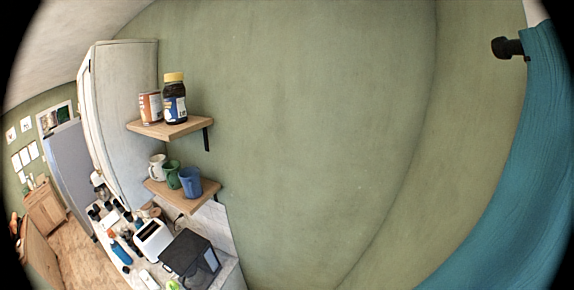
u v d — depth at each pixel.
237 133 0.542
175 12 0.415
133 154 0.522
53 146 0.392
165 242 0.797
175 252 0.584
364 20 0.307
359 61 0.357
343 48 0.355
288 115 0.468
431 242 0.219
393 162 0.427
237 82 0.471
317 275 0.760
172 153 0.709
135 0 0.320
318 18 0.338
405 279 0.246
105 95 0.336
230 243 0.853
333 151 0.471
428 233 0.240
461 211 0.165
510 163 0.055
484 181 0.128
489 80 0.114
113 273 0.890
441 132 0.268
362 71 0.365
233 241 0.838
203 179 0.671
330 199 0.537
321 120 0.446
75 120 0.758
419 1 0.227
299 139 0.487
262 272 0.921
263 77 0.444
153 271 0.645
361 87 0.381
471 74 0.157
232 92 0.489
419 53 0.294
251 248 0.814
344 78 0.385
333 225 0.579
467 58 0.158
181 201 0.528
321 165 0.499
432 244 0.213
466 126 0.184
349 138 0.442
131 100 0.462
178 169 0.568
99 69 0.274
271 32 0.385
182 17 0.420
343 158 0.470
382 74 0.351
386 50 0.323
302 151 0.499
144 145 0.576
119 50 0.326
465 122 0.187
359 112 0.408
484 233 0.072
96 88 0.288
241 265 0.969
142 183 0.583
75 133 0.652
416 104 0.349
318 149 0.482
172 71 0.525
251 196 0.638
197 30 0.431
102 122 0.349
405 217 0.362
